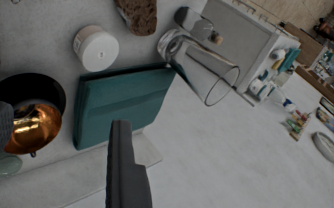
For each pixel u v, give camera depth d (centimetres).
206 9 124.6
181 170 62.3
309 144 113.7
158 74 43.3
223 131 86.4
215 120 90.2
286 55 130.5
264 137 96.8
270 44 103.6
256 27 107.5
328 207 76.0
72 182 44.1
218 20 121.1
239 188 65.7
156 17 35.4
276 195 69.8
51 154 43.3
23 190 37.7
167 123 75.9
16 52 24.8
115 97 39.0
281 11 321.1
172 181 58.0
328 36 553.3
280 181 76.7
